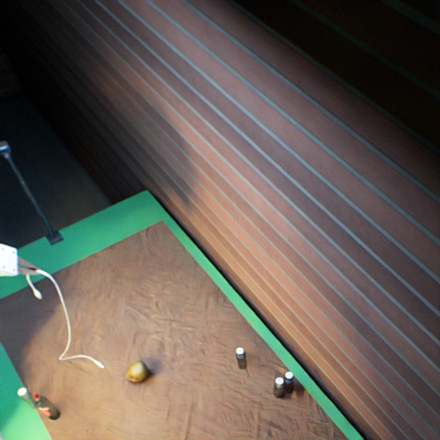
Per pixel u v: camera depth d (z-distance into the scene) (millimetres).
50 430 1674
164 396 1728
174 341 1841
